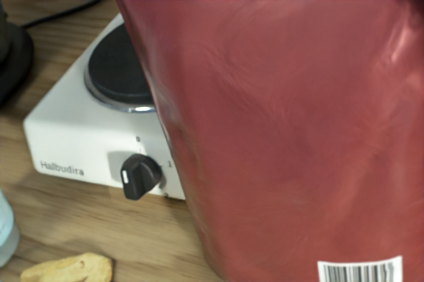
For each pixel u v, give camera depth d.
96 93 0.462
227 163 0.308
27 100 0.581
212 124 0.297
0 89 0.571
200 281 0.392
